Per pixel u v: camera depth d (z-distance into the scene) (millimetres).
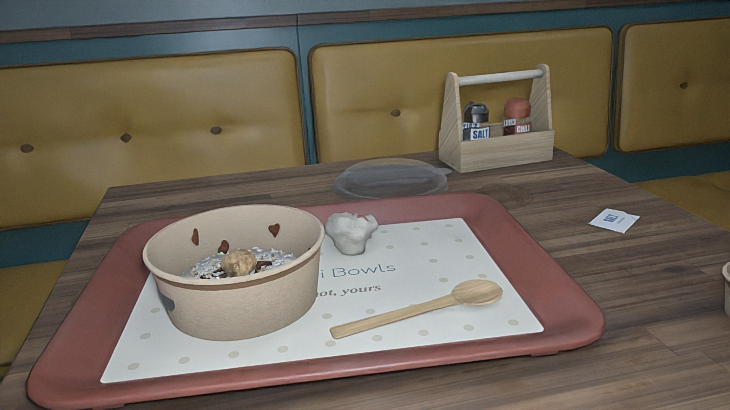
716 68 1491
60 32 1165
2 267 1265
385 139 1323
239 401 380
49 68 1133
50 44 1177
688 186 1479
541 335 400
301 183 783
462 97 1347
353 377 398
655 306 465
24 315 1023
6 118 1130
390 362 379
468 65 1325
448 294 489
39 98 1134
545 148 823
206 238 535
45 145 1168
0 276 1166
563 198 692
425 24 1348
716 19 1464
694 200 1387
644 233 593
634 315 455
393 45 1279
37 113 1140
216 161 1247
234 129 1245
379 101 1297
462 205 651
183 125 1216
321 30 1296
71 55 1191
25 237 1261
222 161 1249
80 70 1142
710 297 474
